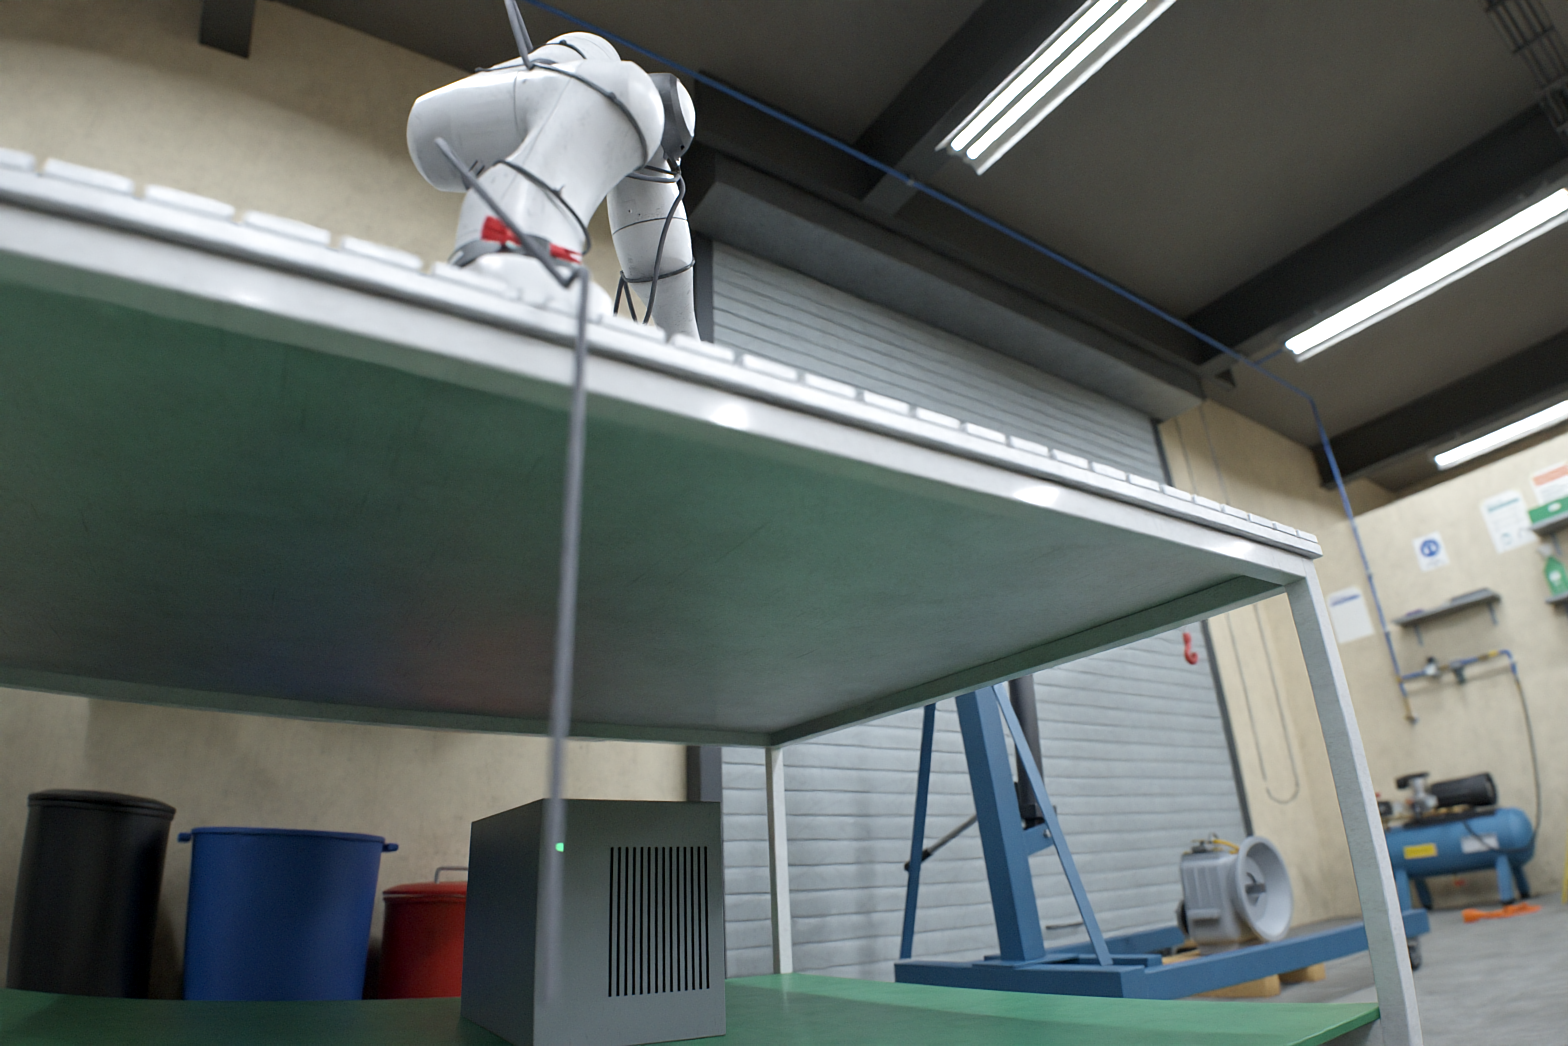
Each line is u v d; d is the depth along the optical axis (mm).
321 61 2882
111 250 418
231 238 447
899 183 3441
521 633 1141
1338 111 3485
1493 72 3211
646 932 1015
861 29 3151
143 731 1914
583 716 1682
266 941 1567
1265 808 4354
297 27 2876
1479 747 3954
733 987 1527
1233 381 5000
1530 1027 1285
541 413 626
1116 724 3769
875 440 665
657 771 2606
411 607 1024
